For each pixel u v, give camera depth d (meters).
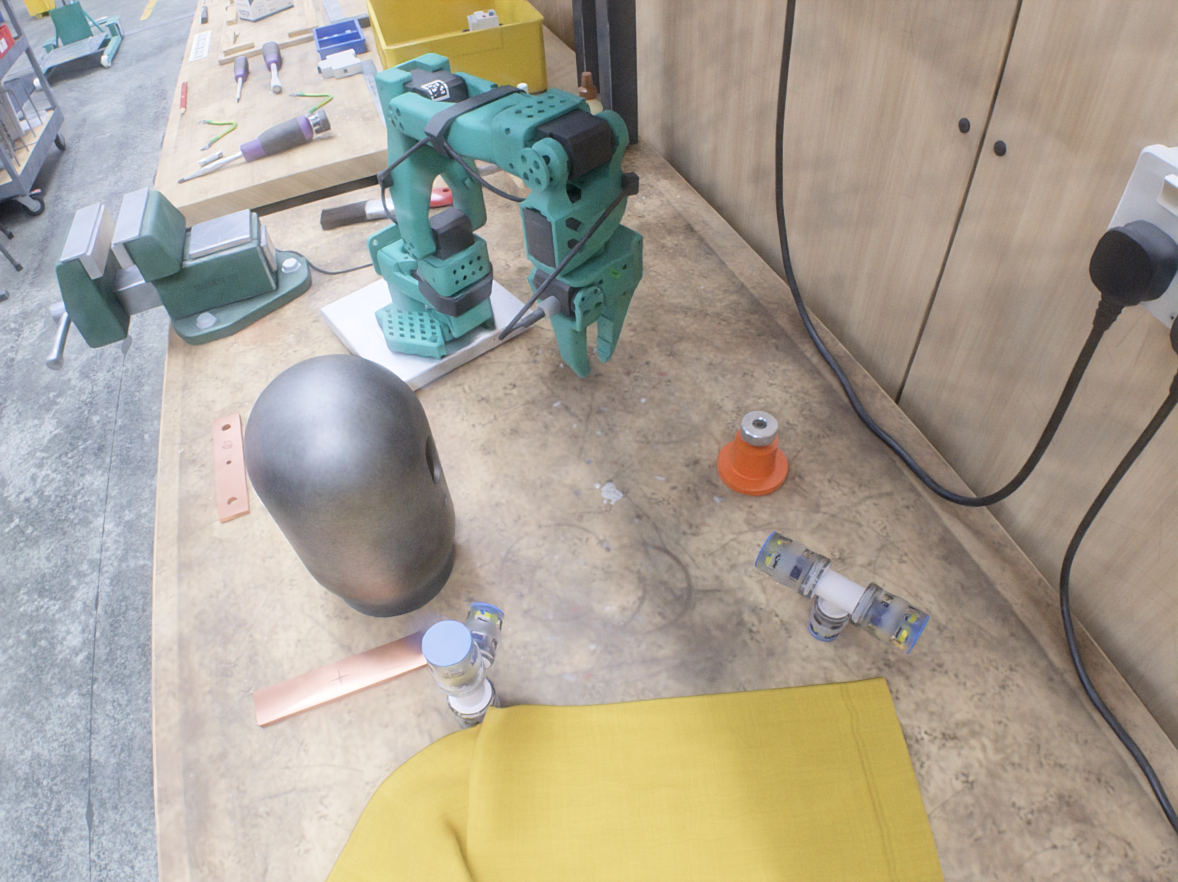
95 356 2.205
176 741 0.446
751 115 0.729
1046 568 0.515
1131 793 0.374
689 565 0.510
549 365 0.657
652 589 0.500
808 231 0.700
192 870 0.391
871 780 0.400
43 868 1.180
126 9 5.493
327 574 0.444
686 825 0.394
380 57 1.184
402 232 0.542
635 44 0.829
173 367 0.701
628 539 0.528
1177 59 0.306
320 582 0.464
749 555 0.512
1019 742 0.405
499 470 0.580
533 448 0.593
